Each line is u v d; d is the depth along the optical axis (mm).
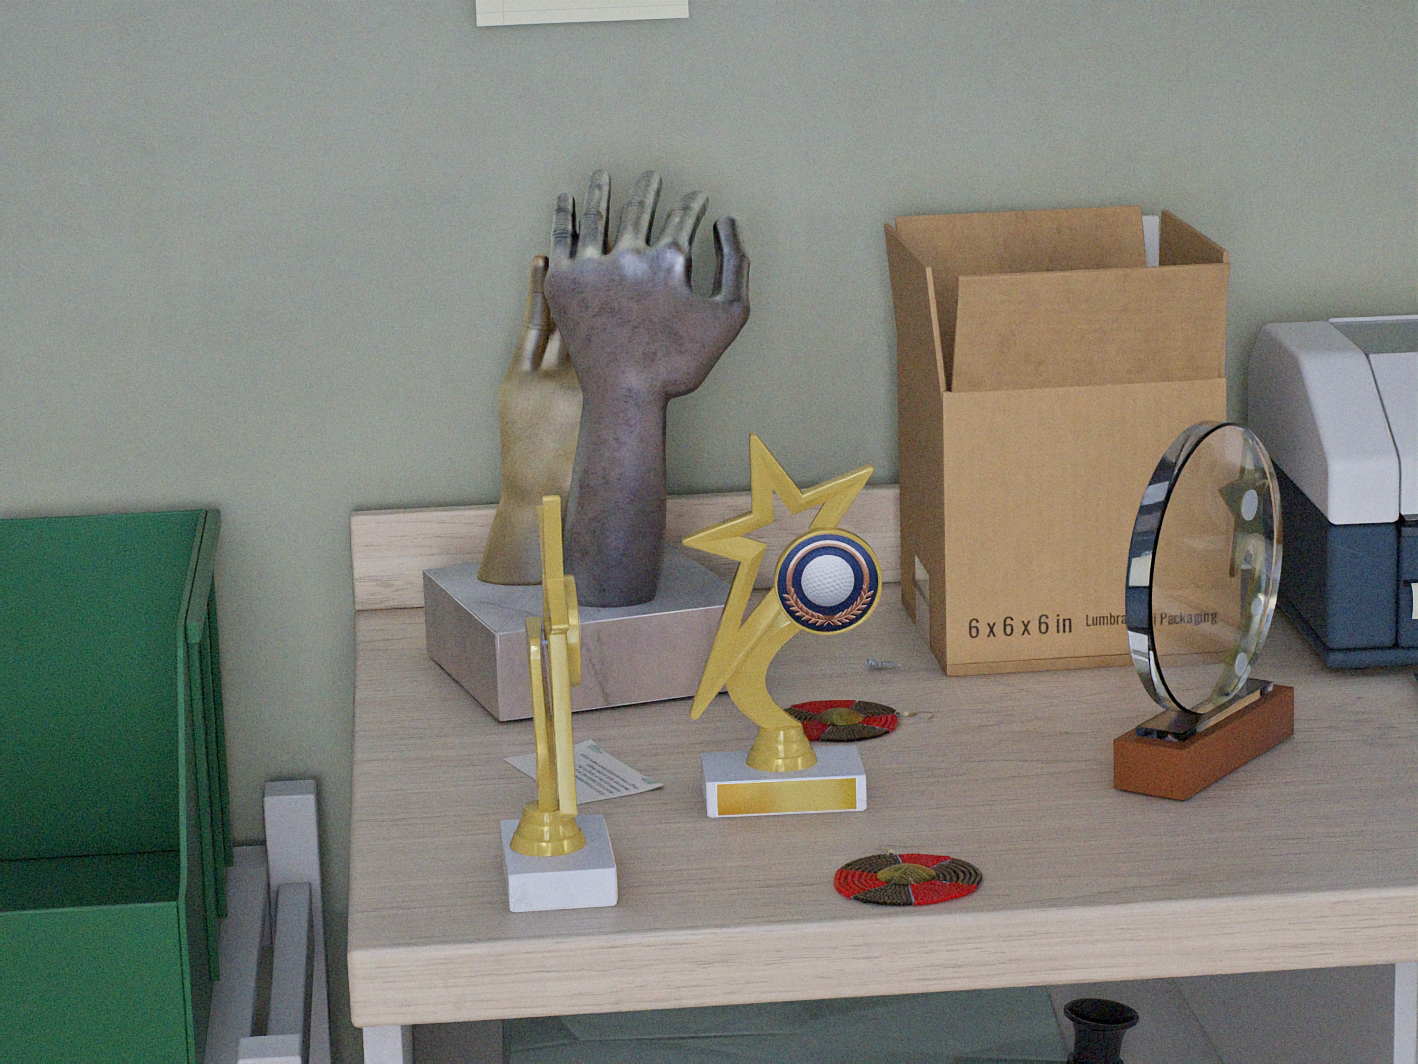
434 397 2184
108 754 2176
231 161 2138
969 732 1902
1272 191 2201
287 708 2223
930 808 1782
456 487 2199
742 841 1742
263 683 2218
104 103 2122
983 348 1947
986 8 2157
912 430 2076
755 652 1784
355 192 2149
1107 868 1689
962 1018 2164
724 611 1770
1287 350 2042
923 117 2170
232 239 2149
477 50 2135
